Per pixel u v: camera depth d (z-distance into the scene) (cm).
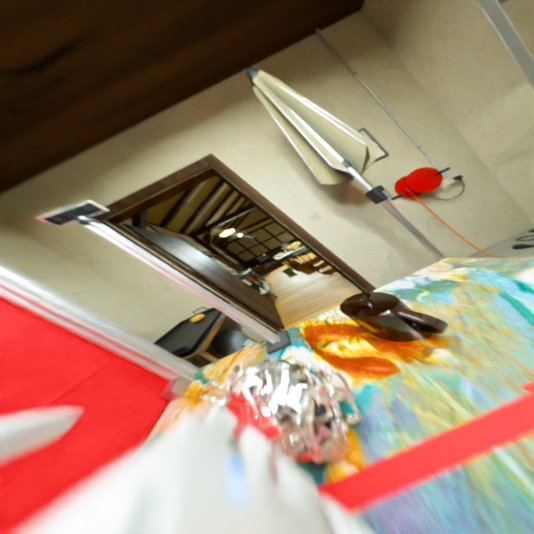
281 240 1014.1
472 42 80.8
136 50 70.1
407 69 100.6
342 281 203.4
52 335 29.9
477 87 90.9
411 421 13.8
